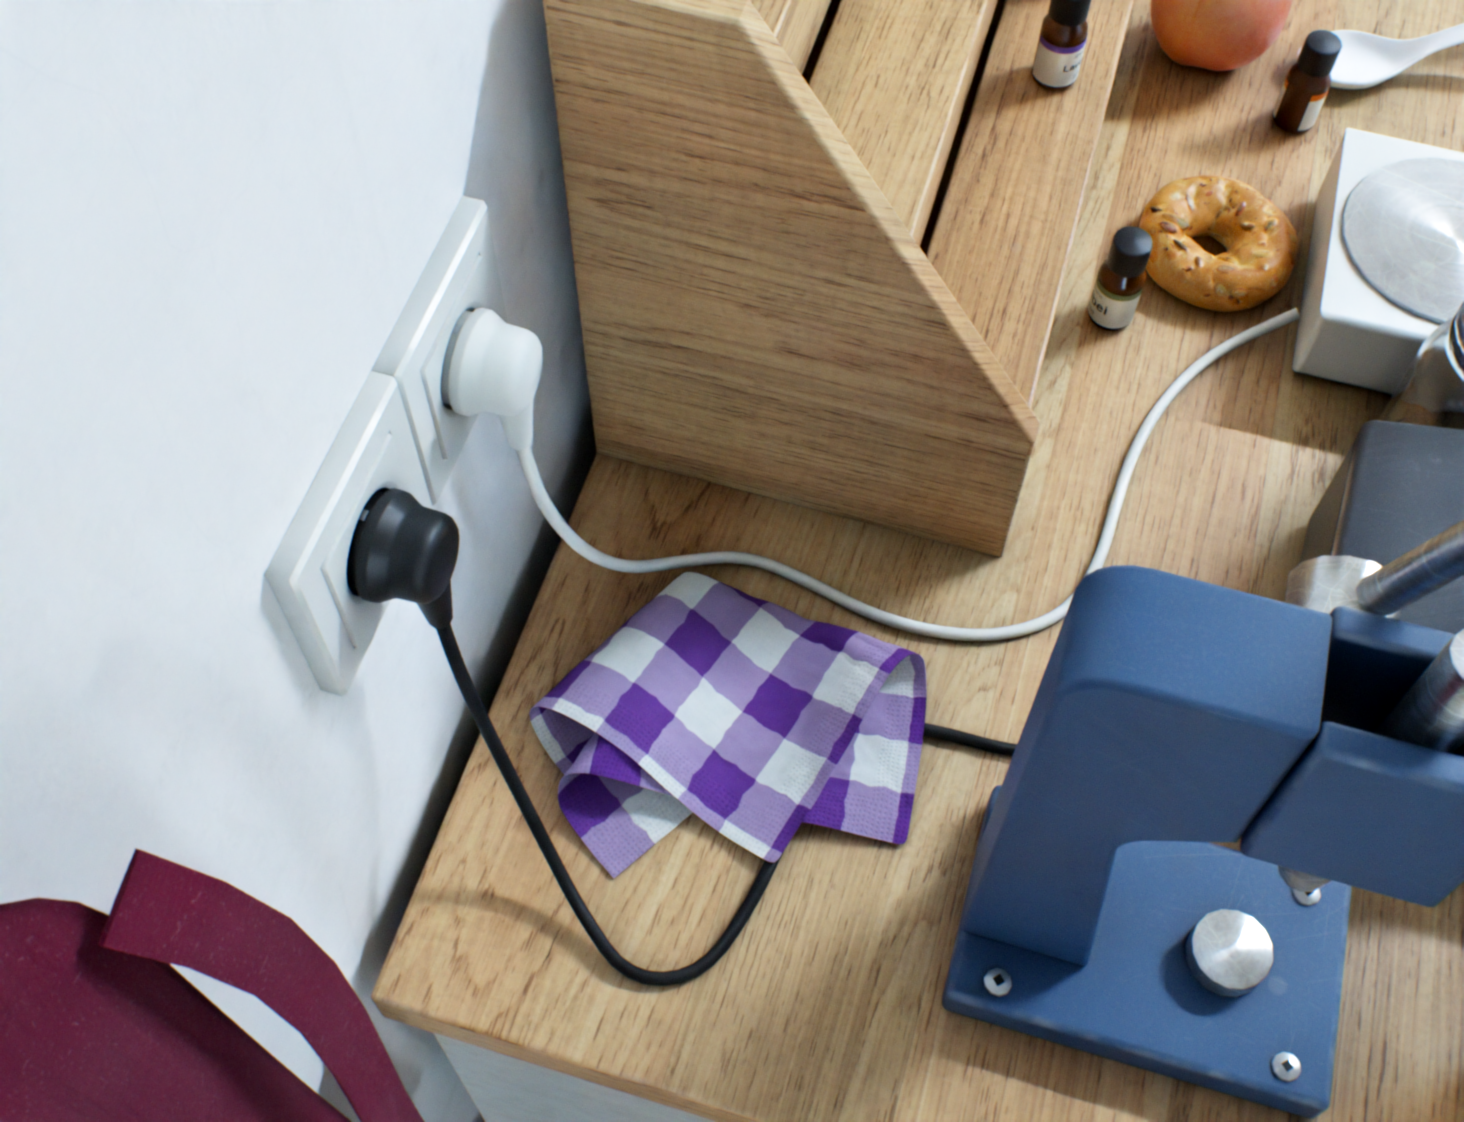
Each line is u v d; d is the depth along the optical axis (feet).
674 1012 2.246
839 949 2.297
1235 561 2.645
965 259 2.669
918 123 2.465
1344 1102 2.200
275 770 1.851
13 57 1.093
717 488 2.699
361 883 2.255
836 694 2.447
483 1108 3.104
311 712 1.913
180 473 1.461
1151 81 3.222
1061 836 1.875
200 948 1.307
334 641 1.834
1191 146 3.131
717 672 2.472
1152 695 1.550
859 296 2.198
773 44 1.913
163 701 1.540
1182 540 2.664
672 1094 2.196
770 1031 2.235
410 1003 2.246
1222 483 2.724
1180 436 2.773
